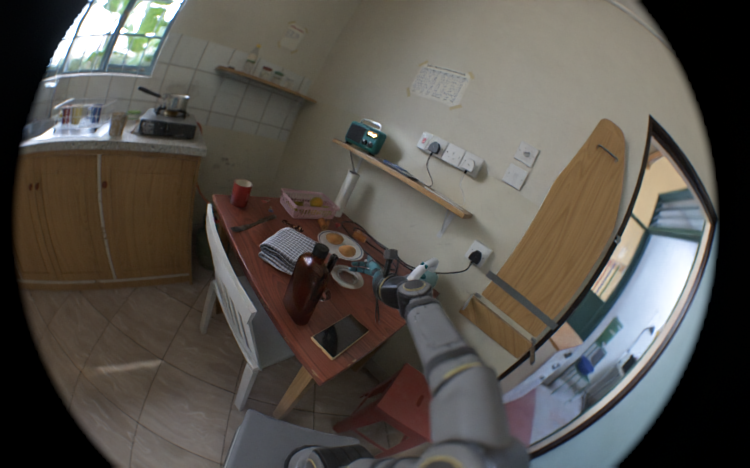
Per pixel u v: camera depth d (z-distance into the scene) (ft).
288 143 5.468
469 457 0.256
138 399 1.063
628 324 3.379
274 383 2.806
